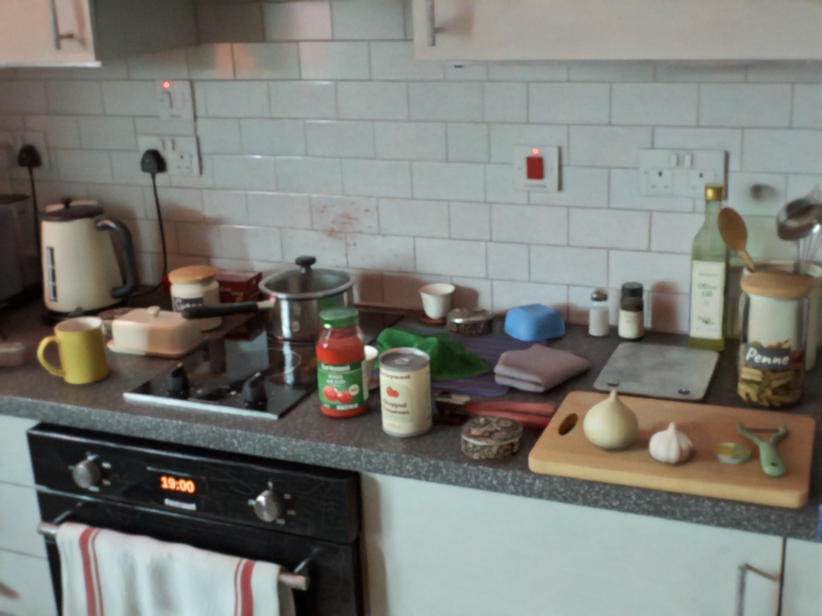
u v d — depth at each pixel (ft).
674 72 5.961
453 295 6.925
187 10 6.926
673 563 4.726
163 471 5.550
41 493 5.962
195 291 6.722
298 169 7.082
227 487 5.416
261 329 6.753
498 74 6.355
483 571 5.134
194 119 7.251
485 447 4.914
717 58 4.840
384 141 6.778
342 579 5.310
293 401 5.638
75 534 5.657
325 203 7.082
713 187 5.804
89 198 7.837
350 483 5.167
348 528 5.197
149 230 7.715
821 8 4.612
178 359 6.365
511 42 5.183
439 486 5.081
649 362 5.833
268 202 7.251
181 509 5.587
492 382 5.784
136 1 6.445
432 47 5.346
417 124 6.655
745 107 5.872
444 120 6.577
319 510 5.232
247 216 7.352
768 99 5.814
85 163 7.752
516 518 4.970
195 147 7.306
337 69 6.750
